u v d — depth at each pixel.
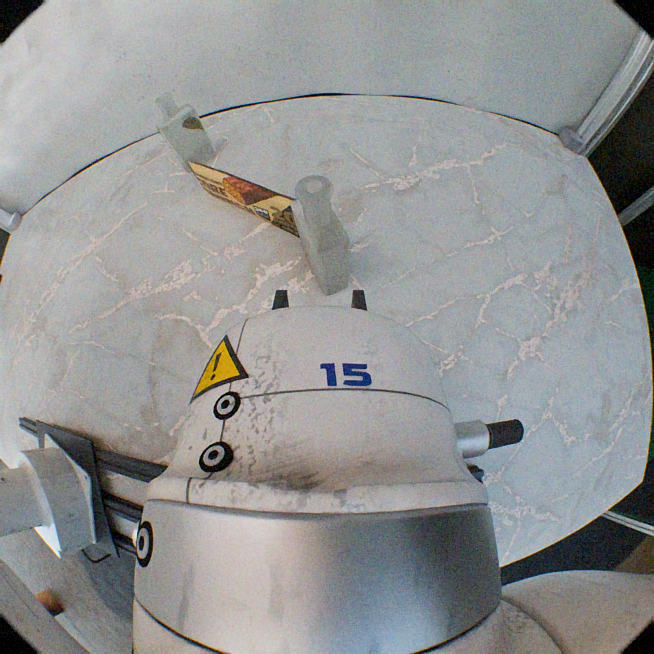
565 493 0.208
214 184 0.253
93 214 0.321
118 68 0.177
